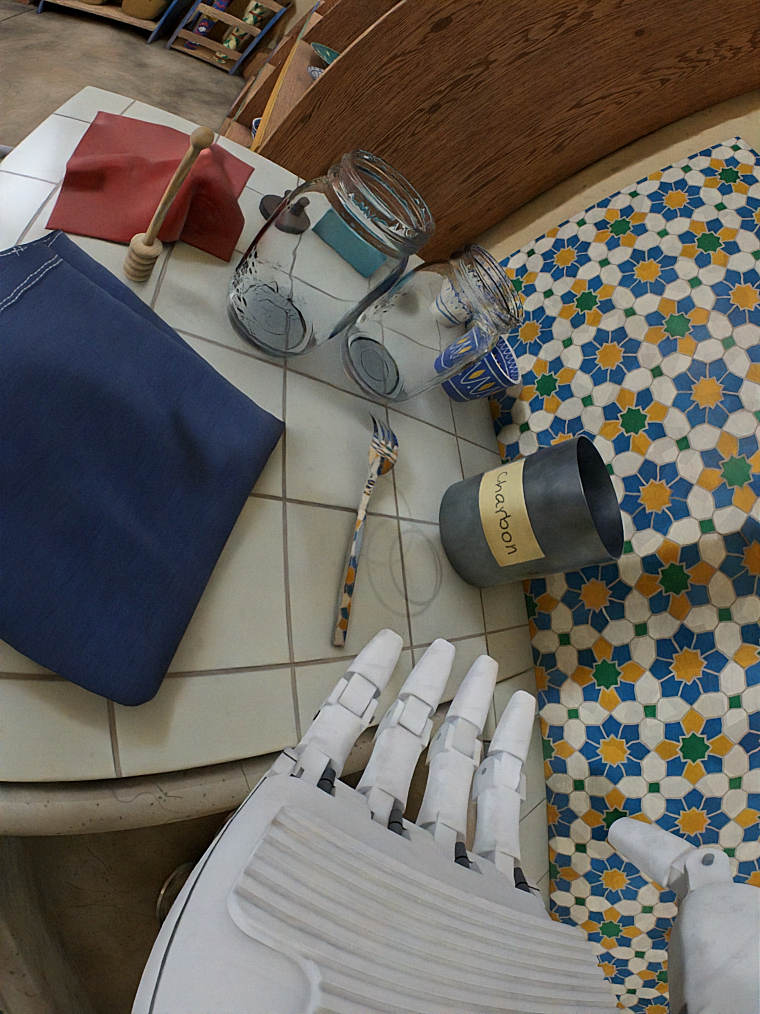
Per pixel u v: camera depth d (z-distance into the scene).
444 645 0.148
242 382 0.245
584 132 0.364
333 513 0.271
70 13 0.683
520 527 0.293
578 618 0.376
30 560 0.129
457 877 0.062
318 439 0.279
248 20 1.244
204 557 0.189
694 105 0.277
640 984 0.192
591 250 0.403
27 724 0.114
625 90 0.289
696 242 0.310
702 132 0.291
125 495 0.168
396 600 0.289
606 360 0.385
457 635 0.327
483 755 0.312
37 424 0.143
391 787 0.091
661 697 0.303
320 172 0.423
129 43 1.038
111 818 0.125
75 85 0.823
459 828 0.088
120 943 0.166
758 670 0.245
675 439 0.328
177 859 0.245
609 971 0.226
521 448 0.451
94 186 0.181
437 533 0.345
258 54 1.526
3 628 0.111
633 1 0.159
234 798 0.170
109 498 0.160
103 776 0.130
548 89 0.310
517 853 0.086
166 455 0.187
